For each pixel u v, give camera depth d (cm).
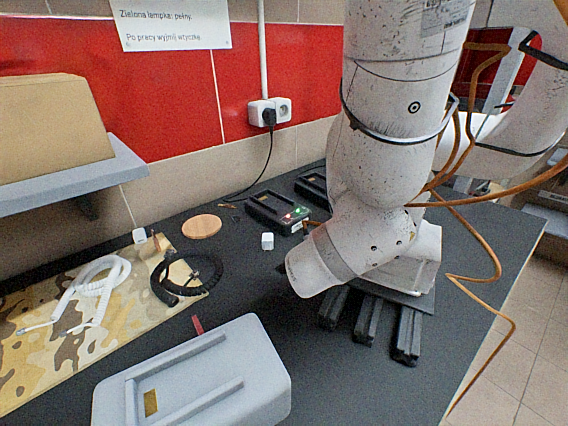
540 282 161.9
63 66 48.4
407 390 34.9
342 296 44.5
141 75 56.8
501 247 58.3
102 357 39.8
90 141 39.7
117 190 62.9
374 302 43.9
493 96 70.2
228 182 83.3
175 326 43.9
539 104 22.8
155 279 50.7
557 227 150.6
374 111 18.6
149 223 71.6
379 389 35.1
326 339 41.2
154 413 25.9
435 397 34.1
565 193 159.7
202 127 70.5
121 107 56.8
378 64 16.7
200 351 30.8
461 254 56.8
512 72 65.8
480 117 31.5
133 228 69.2
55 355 40.2
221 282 51.9
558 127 23.6
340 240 29.1
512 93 130.3
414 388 35.0
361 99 18.8
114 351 40.6
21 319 45.9
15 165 34.8
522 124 25.4
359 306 46.3
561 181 153.5
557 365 120.6
